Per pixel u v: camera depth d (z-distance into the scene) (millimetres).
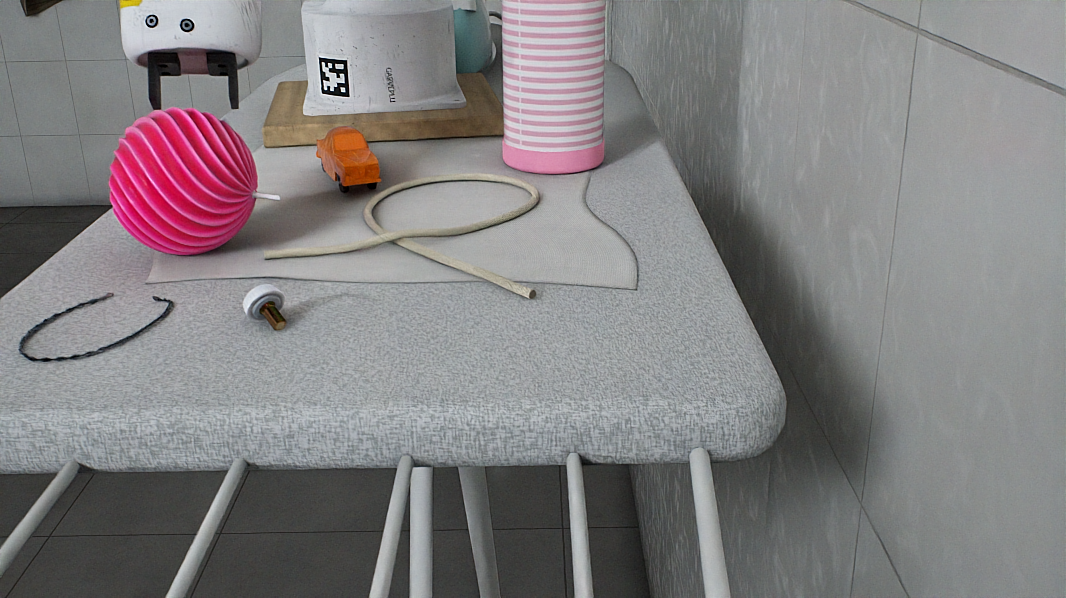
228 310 512
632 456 422
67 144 3628
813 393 666
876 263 539
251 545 1822
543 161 716
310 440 418
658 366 446
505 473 2023
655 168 736
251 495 1968
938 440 459
